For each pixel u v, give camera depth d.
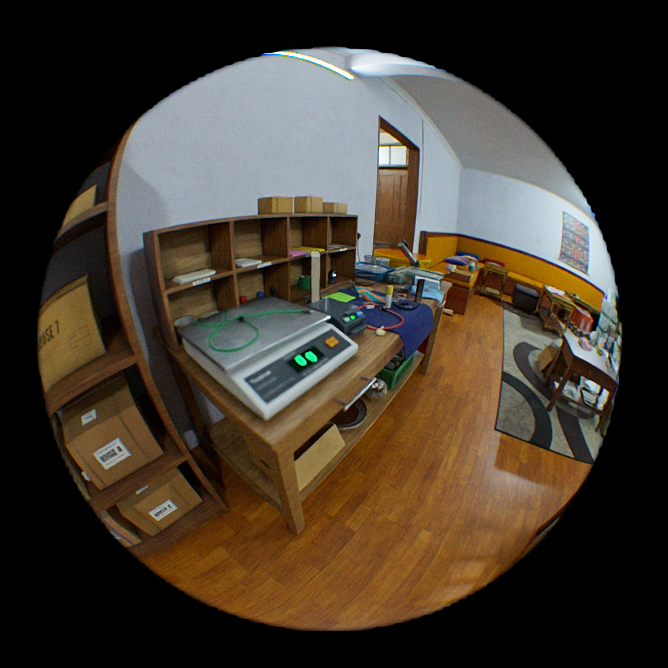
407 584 0.578
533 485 0.878
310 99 0.950
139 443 0.543
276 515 0.904
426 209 2.986
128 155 0.449
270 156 0.981
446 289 1.393
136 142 0.438
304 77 0.809
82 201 0.235
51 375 0.275
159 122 0.458
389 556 0.725
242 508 0.912
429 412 1.515
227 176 0.864
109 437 0.451
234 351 0.534
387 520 0.890
